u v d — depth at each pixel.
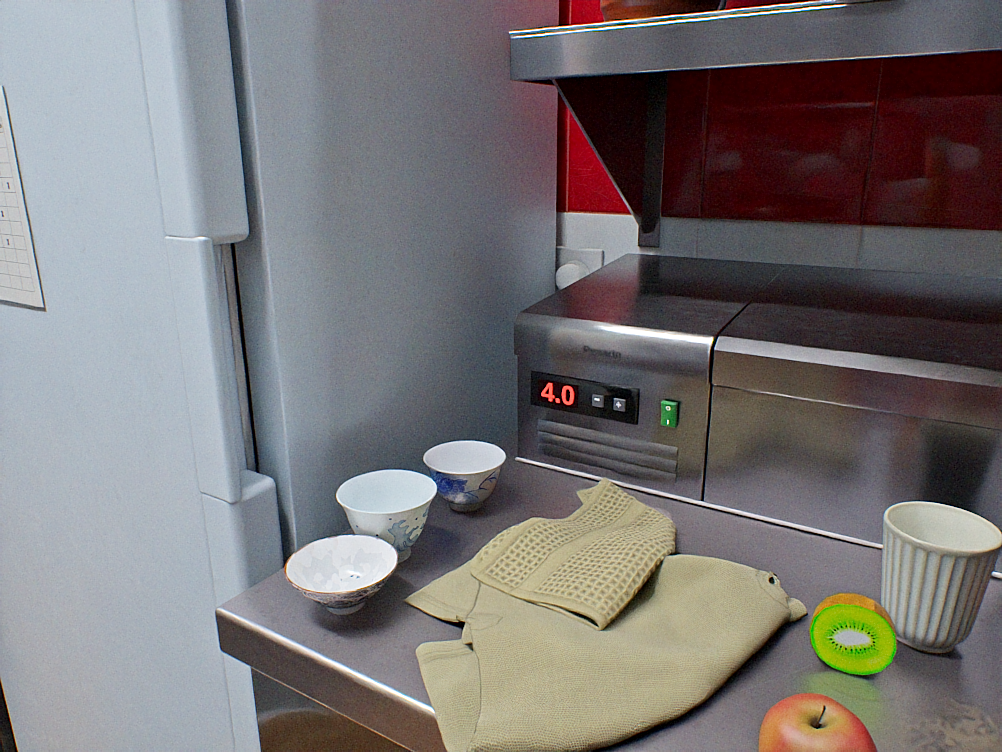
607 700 0.481
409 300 0.842
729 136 0.969
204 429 0.670
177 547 0.745
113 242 0.673
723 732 0.480
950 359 0.637
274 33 0.637
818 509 0.717
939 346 0.664
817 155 0.919
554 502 0.791
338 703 0.552
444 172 0.860
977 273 0.861
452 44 0.838
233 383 0.706
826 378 0.674
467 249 0.921
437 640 0.572
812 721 0.418
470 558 0.685
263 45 0.630
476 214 0.926
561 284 1.109
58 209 0.708
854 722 0.409
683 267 0.981
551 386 0.841
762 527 0.735
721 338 0.727
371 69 0.739
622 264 1.017
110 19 0.598
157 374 0.688
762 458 0.734
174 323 0.654
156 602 0.797
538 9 0.973
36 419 0.840
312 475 0.755
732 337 0.724
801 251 0.956
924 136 0.855
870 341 0.687
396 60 0.766
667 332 0.757
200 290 0.623
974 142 0.831
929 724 0.484
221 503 0.685
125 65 0.602
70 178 0.684
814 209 0.936
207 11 0.582
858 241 0.920
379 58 0.746
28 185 0.726
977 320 0.715
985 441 0.627
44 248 0.739
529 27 0.962
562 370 0.832
